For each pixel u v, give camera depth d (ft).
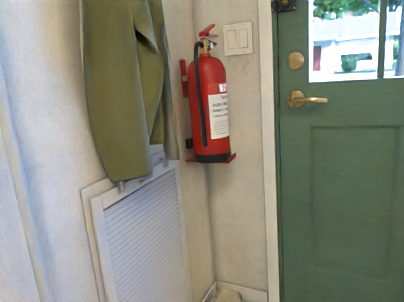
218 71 3.838
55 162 2.453
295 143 4.249
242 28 4.145
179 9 4.037
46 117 2.370
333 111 3.962
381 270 4.212
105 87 2.776
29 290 2.285
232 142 4.613
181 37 4.102
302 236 4.529
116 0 2.688
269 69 4.111
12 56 2.122
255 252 4.902
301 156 4.259
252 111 4.378
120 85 2.759
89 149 2.756
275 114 4.258
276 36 4.016
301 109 4.112
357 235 4.217
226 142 4.084
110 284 2.954
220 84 3.883
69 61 2.541
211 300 4.915
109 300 2.951
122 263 3.107
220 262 5.220
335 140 4.043
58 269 2.507
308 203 4.376
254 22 4.085
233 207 4.869
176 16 3.977
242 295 5.158
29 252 2.077
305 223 4.464
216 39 4.342
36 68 2.284
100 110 2.780
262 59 4.116
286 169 4.387
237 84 4.373
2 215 2.095
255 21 4.077
